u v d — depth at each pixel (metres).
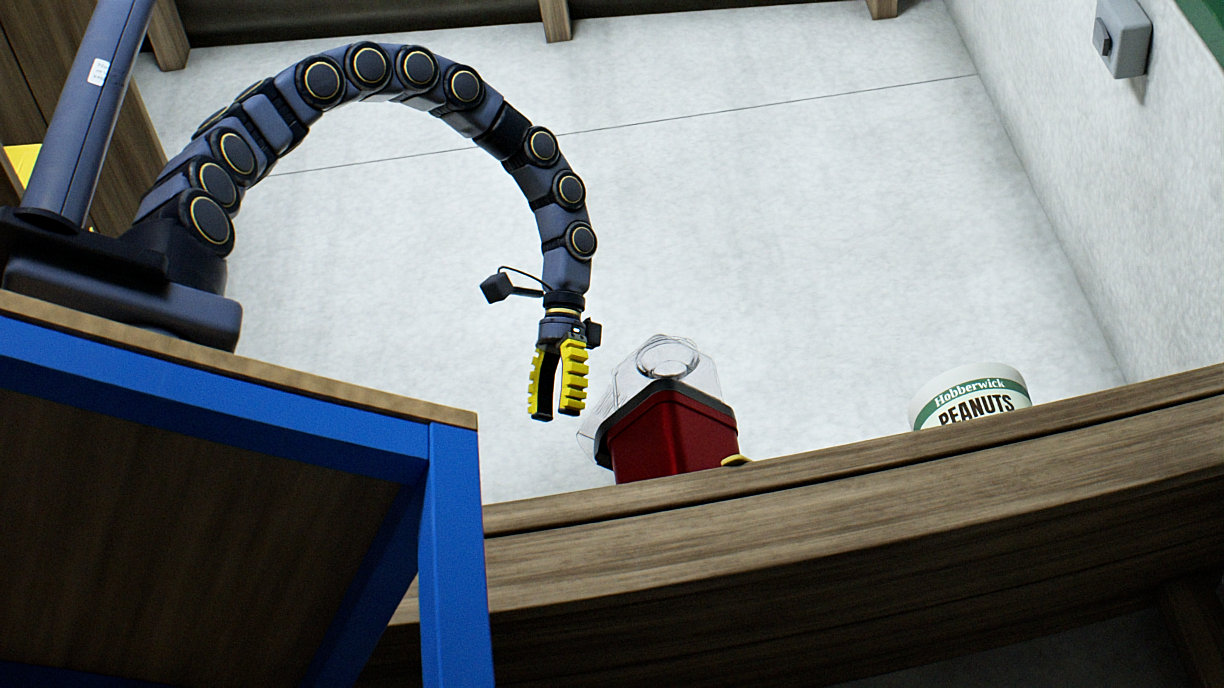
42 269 0.779
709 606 1.206
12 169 1.174
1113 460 1.151
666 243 1.948
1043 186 2.021
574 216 1.361
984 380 1.318
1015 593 1.354
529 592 1.008
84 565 0.723
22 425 0.638
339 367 1.709
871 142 2.154
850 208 2.028
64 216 0.820
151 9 1.056
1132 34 1.510
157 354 0.636
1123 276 1.725
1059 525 1.286
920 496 1.113
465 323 1.794
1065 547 1.319
